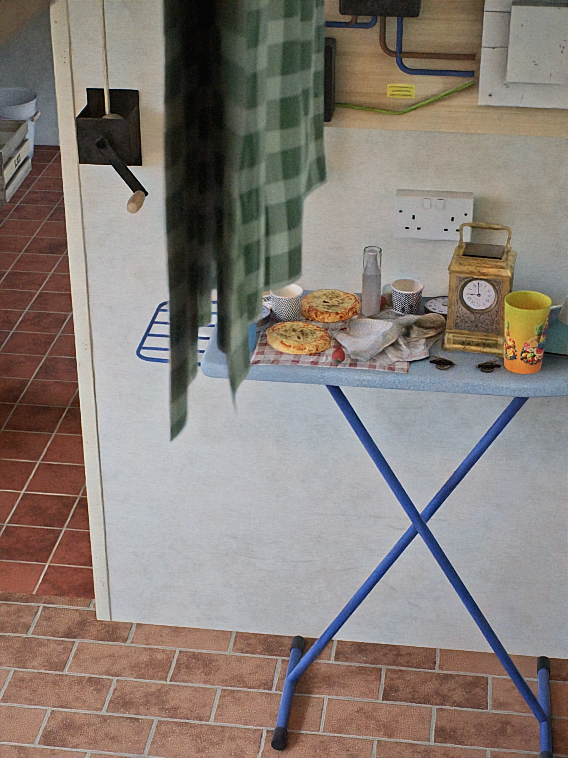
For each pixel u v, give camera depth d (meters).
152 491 3.154
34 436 4.068
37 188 5.754
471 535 3.096
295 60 0.876
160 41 2.674
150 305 2.938
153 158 2.785
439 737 2.998
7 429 4.102
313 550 3.170
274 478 3.095
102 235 2.878
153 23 2.660
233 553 3.203
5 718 3.051
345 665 3.200
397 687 3.135
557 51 2.458
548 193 2.712
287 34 0.864
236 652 3.240
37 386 4.324
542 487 3.016
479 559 3.123
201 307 0.922
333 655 3.230
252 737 2.999
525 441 2.970
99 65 2.712
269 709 3.075
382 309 2.749
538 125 2.641
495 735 3.003
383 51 2.584
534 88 2.524
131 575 3.270
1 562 3.541
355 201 2.772
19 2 0.430
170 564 3.241
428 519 2.880
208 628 3.313
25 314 4.753
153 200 2.827
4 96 6.070
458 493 3.051
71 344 4.564
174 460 3.108
